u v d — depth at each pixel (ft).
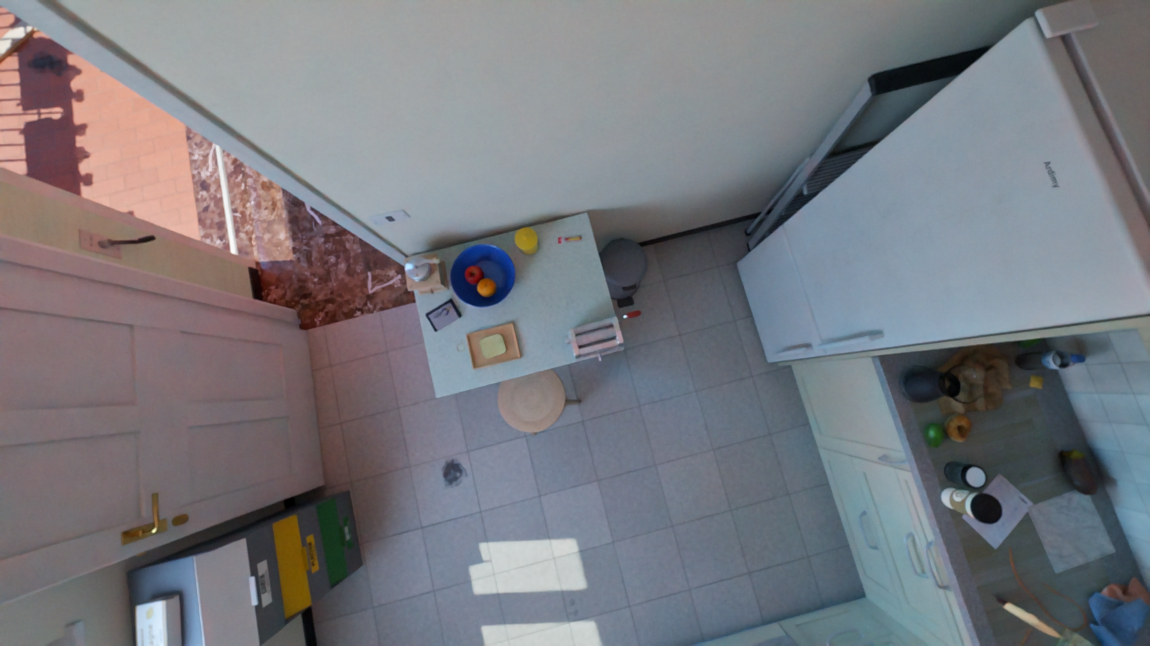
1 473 3.810
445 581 7.803
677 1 3.045
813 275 5.944
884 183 4.320
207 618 5.057
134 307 5.207
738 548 7.843
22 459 3.966
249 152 3.346
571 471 8.052
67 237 5.412
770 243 6.895
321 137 3.454
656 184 5.980
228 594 5.281
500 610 7.728
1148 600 4.892
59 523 4.137
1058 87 2.755
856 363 5.987
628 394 8.242
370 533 7.926
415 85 3.181
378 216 4.866
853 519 7.169
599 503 7.970
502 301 6.005
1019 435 5.192
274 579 5.888
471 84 3.311
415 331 8.441
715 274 8.555
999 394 5.244
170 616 4.900
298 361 7.990
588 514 7.944
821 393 7.155
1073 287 2.943
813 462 8.043
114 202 8.857
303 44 2.644
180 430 5.470
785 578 7.767
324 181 4.018
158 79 2.621
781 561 7.807
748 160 5.983
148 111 9.135
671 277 8.553
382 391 8.284
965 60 4.639
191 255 7.182
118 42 2.358
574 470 8.055
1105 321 3.022
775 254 6.827
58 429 4.238
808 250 5.910
